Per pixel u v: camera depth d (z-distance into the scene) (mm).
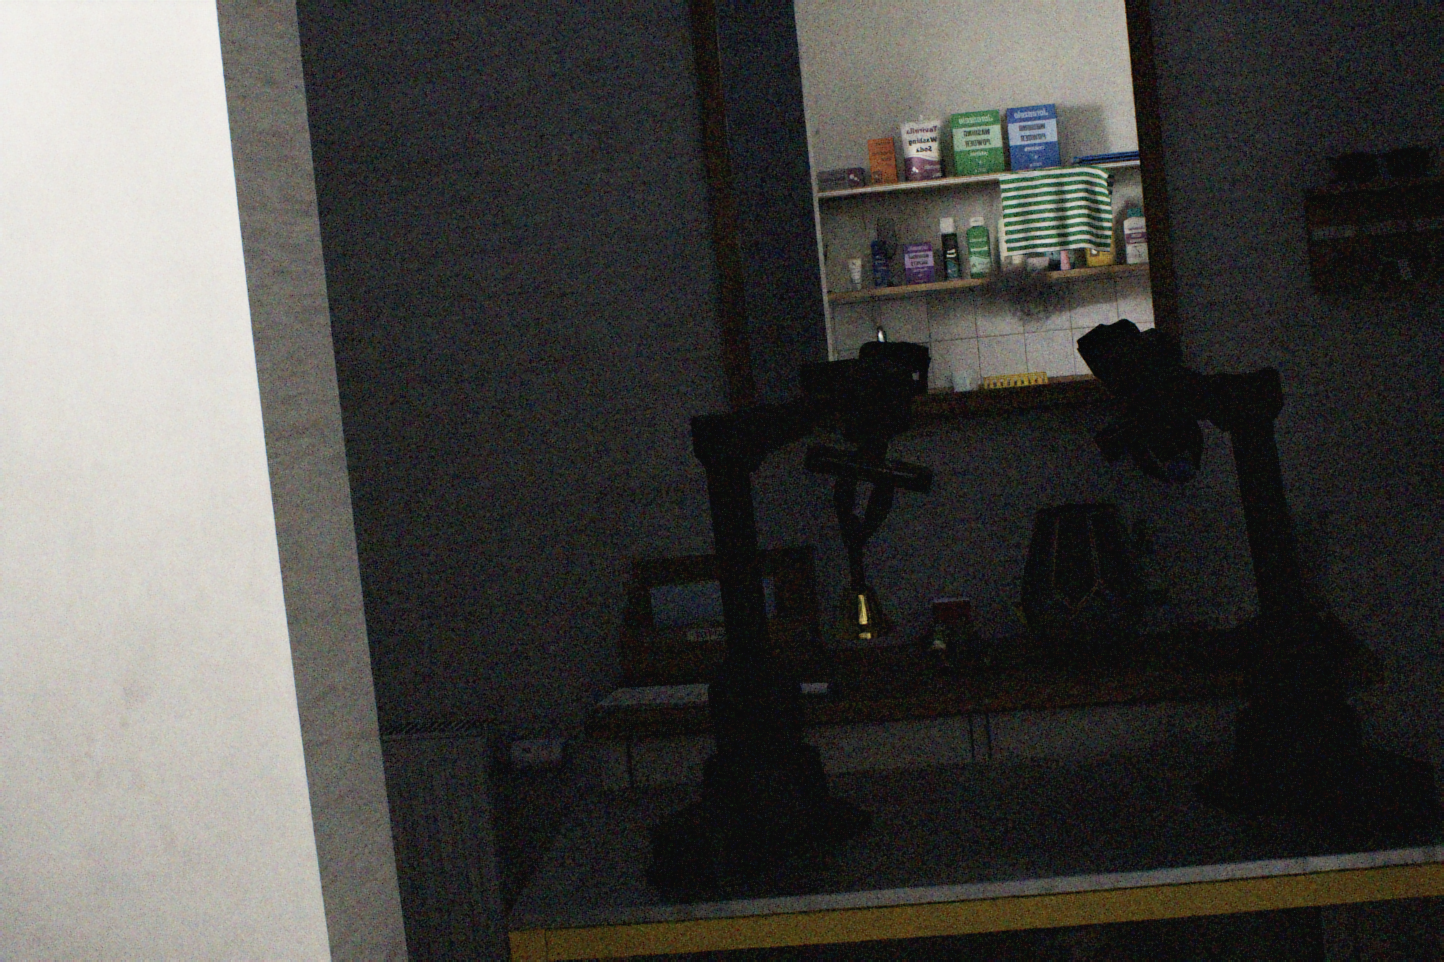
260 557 985
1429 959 2660
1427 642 2618
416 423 2775
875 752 2384
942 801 2155
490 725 2716
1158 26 2585
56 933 1022
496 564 2780
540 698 2791
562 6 2688
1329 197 2562
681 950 1885
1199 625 2622
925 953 2754
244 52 994
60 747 1010
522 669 2791
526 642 2786
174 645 996
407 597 2803
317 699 1019
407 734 2695
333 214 2761
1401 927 2661
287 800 996
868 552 2708
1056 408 2654
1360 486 2610
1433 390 2584
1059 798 2116
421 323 2760
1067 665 2439
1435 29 2537
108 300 982
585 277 2722
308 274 1063
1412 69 2546
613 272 2716
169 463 986
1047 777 2209
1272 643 2023
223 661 993
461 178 2731
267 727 994
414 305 2759
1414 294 2575
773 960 2785
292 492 1011
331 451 1075
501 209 2728
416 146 2735
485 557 2781
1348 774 1887
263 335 989
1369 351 2590
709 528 2734
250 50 1002
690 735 2413
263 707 993
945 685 2408
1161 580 2580
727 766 2071
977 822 2057
